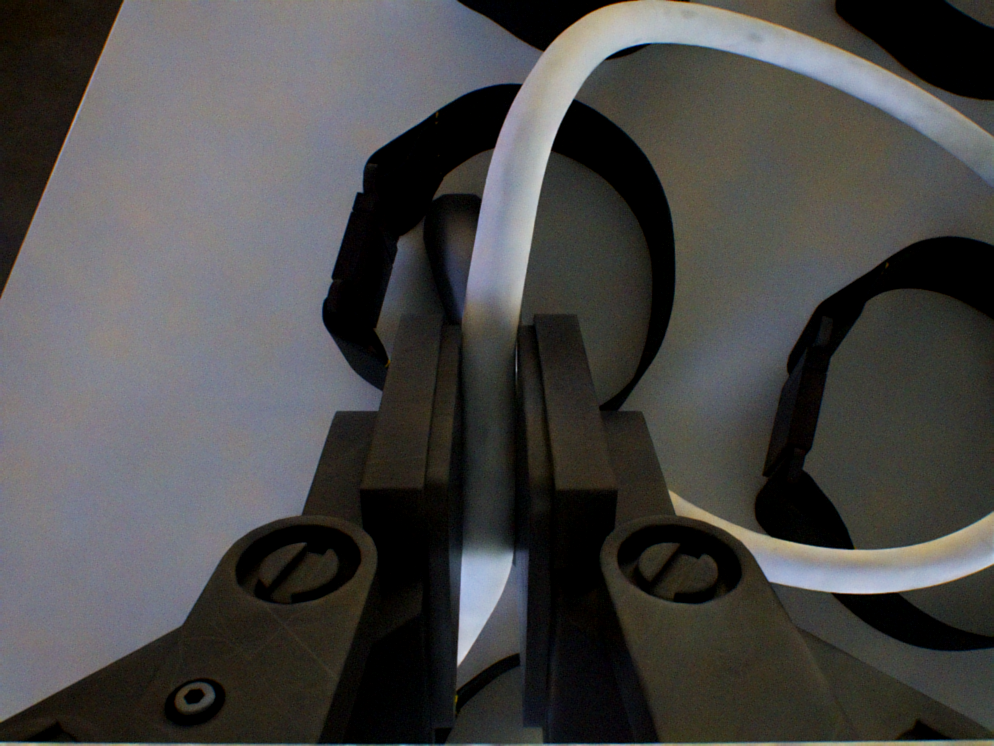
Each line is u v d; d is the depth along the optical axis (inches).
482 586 4.38
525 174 3.94
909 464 6.40
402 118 7.60
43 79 52.64
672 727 2.02
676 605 2.40
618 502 3.21
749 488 6.36
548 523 2.85
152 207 7.30
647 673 2.17
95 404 6.66
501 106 6.94
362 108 7.64
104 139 7.57
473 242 6.32
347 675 2.24
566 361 3.57
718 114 7.57
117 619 6.07
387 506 2.76
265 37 7.95
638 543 2.73
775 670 2.18
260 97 7.70
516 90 6.77
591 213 7.22
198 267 7.09
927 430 6.50
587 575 2.84
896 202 7.22
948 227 7.13
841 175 7.33
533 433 3.14
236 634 2.28
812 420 5.60
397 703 2.75
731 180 7.32
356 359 6.14
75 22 54.25
